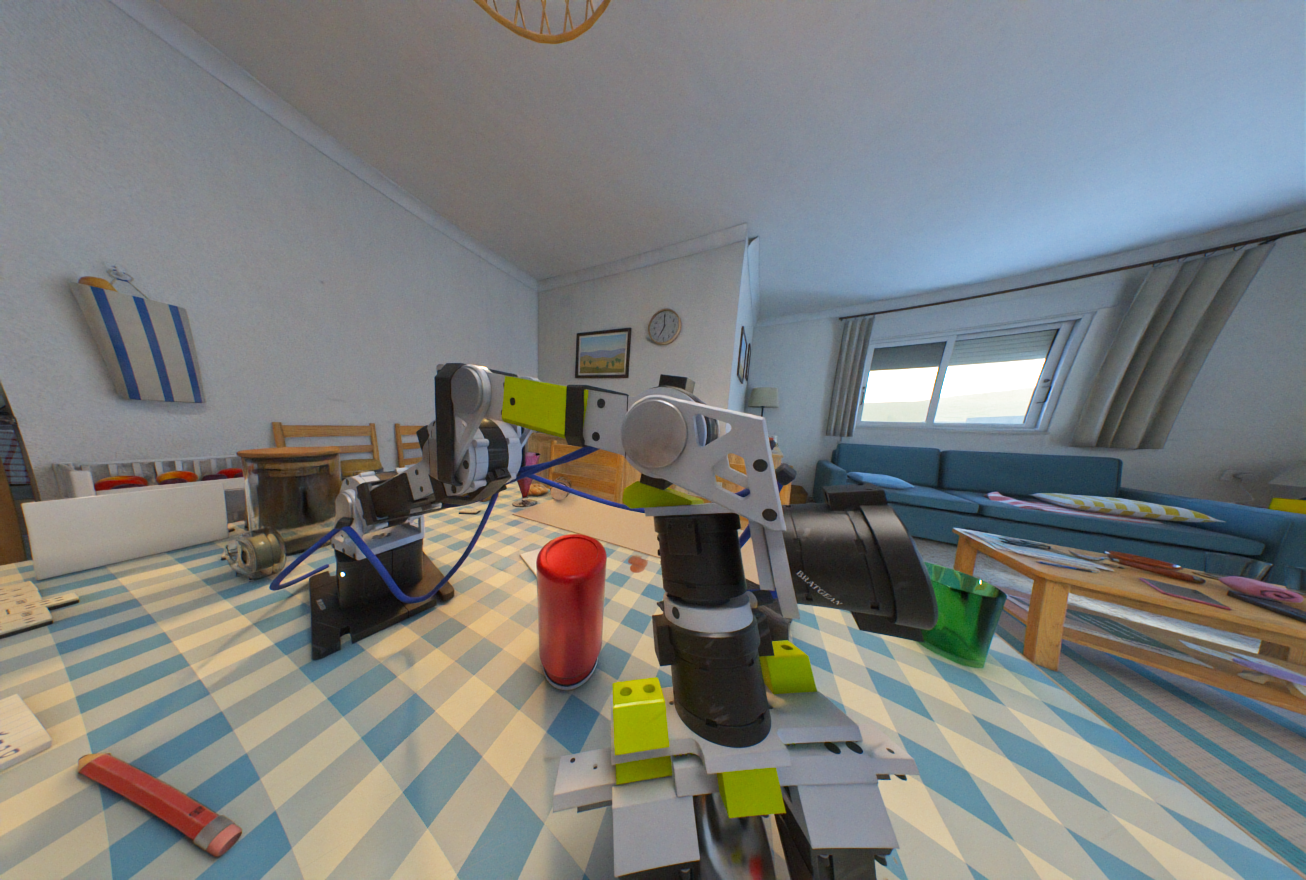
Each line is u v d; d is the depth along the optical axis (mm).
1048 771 277
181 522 569
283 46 1370
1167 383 2621
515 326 2832
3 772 272
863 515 142
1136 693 1348
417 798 218
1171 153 1842
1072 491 2652
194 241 1408
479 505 819
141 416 1340
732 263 2118
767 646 178
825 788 156
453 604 401
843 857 155
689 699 162
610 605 409
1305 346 2508
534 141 1523
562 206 1918
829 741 160
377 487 339
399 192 1930
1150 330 2619
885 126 1465
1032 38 1280
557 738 247
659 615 191
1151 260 2655
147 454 1356
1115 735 321
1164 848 252
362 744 249
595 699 278
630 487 210
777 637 346
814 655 347
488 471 280
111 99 1322
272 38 1357
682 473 157
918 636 141
